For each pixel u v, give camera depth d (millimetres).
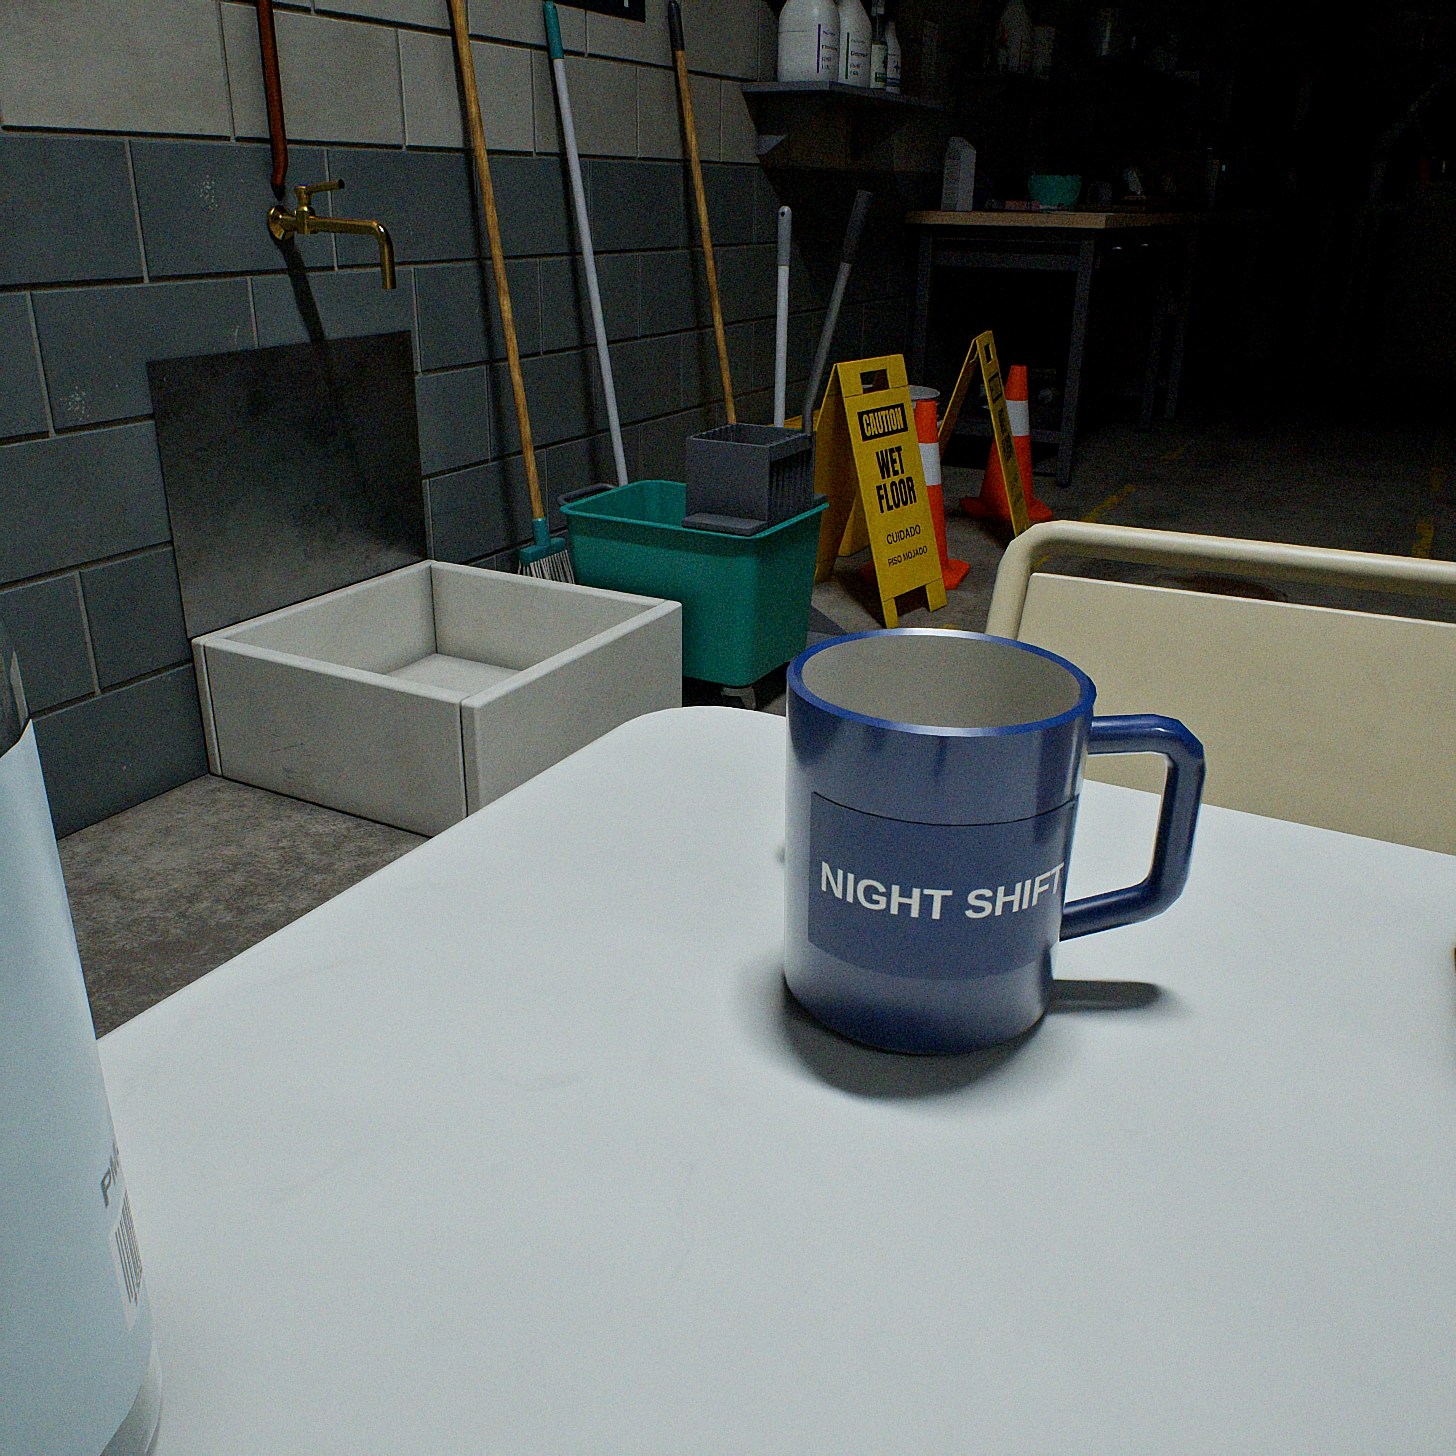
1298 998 385
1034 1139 326
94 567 2032
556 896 435
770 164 3671
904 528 3164
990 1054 358
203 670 2217
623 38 2960
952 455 5204
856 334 4411
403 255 2485
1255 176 12402
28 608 1944
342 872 1981
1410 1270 287
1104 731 356
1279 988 390
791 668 356
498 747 2013
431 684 2563
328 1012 372
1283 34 11961
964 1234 296
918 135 4554
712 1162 317
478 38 2557
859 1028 356
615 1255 289
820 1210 302
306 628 2399
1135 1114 335
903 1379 259
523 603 2580
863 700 391
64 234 1881
